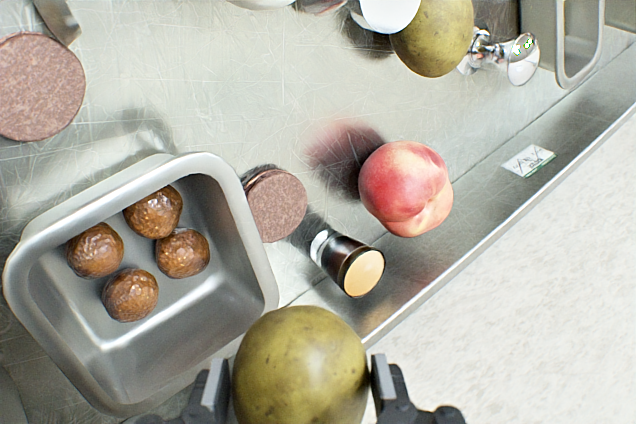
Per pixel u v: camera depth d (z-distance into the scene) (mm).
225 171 335
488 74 571
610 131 624
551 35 535
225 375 241
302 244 497
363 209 530
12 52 275
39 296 307
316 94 438
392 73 482
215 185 344
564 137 626
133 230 358
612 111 646
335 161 481
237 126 404
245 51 383
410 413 205
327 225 507
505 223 538
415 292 491
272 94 412
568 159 591
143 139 361
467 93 561
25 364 367
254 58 390
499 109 610
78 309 377
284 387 224
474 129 594
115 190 295
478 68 529
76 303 375
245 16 371
